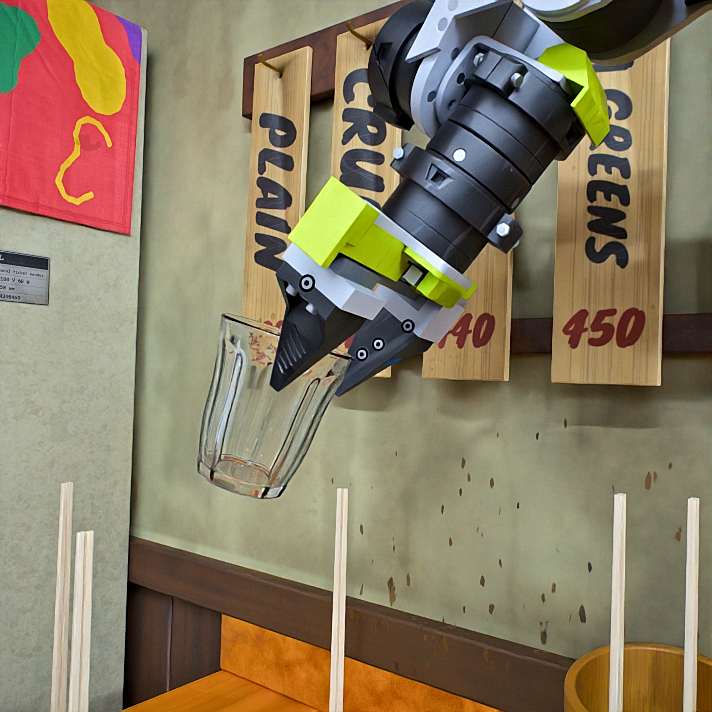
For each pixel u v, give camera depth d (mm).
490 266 515
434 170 345
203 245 764
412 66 373
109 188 761
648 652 423
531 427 523
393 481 598
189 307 774
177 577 741
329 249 294
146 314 822
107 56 758
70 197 726
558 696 484
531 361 525
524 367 529
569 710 380
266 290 658
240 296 724
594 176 472
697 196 459
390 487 600
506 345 504
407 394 593
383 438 606
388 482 602
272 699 638
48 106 706
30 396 700
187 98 790
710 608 445
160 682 781
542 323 503
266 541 689
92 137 745
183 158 790
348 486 628
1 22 668
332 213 295
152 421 808
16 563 691
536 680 494
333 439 641
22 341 694
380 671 579
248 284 673
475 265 523
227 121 747
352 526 624
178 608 766
